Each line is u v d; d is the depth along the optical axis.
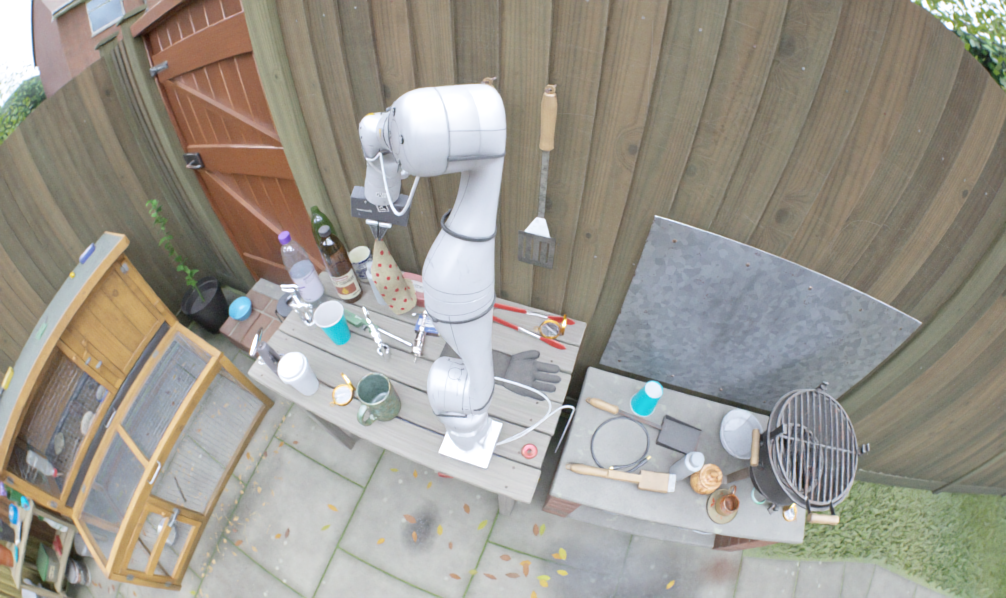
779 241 0.676
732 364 0.996
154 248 1.526
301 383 0.862
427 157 0.316
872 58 0.306
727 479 0.988
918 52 0.231
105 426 0.939
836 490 0.633
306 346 1.024
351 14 0.593
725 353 0.973
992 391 0.514
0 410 0.417
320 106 0.812
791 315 0.776
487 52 0.605
